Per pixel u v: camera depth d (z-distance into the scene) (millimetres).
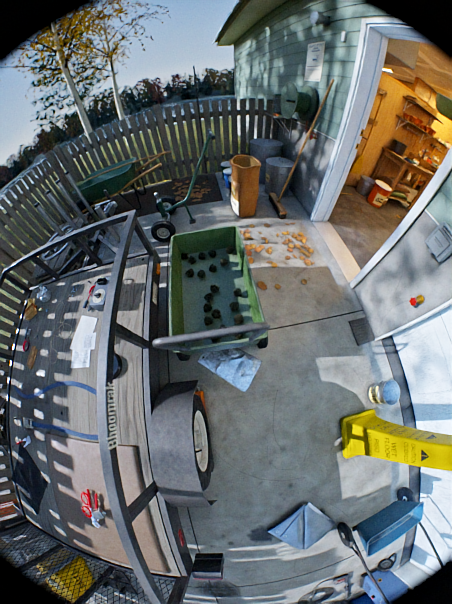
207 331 402
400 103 809
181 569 268
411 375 959
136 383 690
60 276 991
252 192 1592
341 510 651
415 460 374
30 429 539
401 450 473
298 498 753
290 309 1358
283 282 1470
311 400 1054
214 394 1111
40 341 786
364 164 1906
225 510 747
